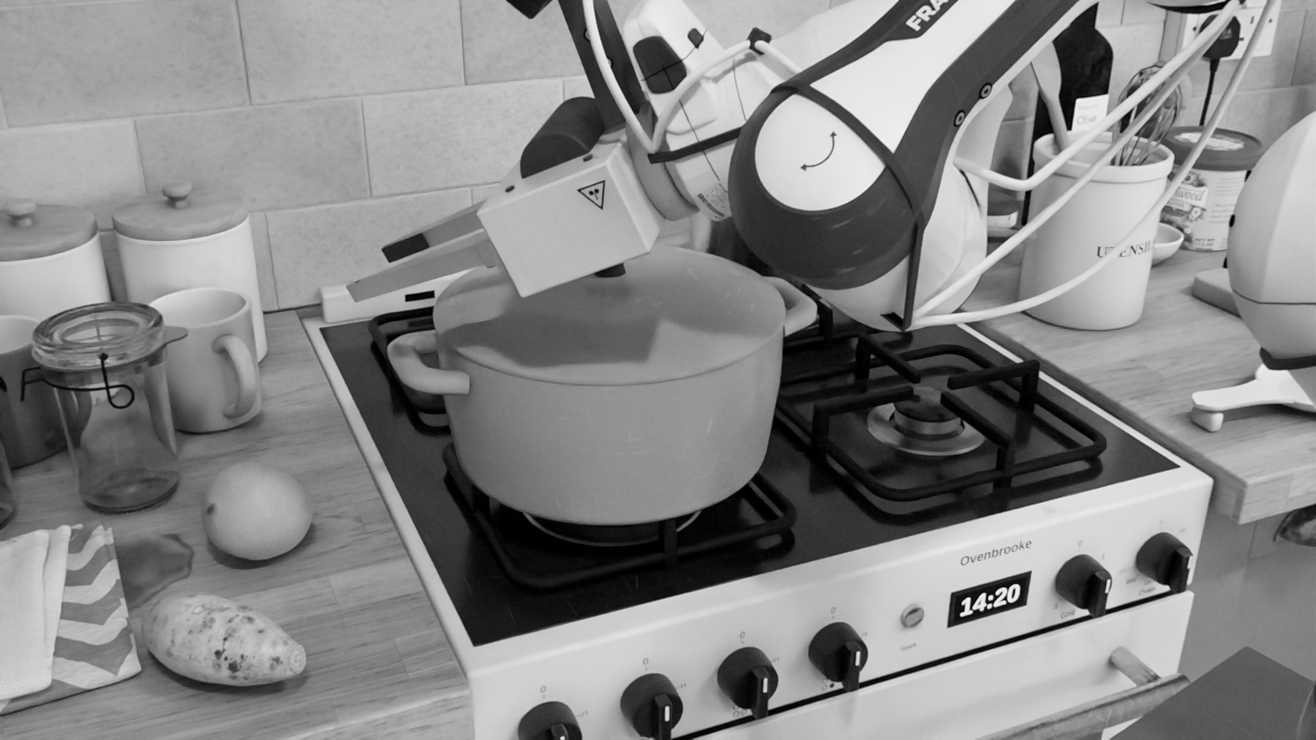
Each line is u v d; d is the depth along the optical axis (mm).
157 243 1063
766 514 951
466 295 894
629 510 848
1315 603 1168
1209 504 1018
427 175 1267
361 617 822
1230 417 1073
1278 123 1705
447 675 771
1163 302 1295
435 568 888
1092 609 961
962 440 1048
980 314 702
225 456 1007
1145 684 987
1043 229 1220
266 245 1233
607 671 832
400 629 811
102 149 1139
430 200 1279
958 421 1057
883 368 1175
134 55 1119
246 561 878
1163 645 1053
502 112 1272
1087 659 1019
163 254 1068
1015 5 573
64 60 1098
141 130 1145
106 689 759
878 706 942
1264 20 734
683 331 835
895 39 587
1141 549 997
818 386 1141
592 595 859
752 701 859
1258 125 1691
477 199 1298
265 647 735
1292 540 1082
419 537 924
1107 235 1187
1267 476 987
